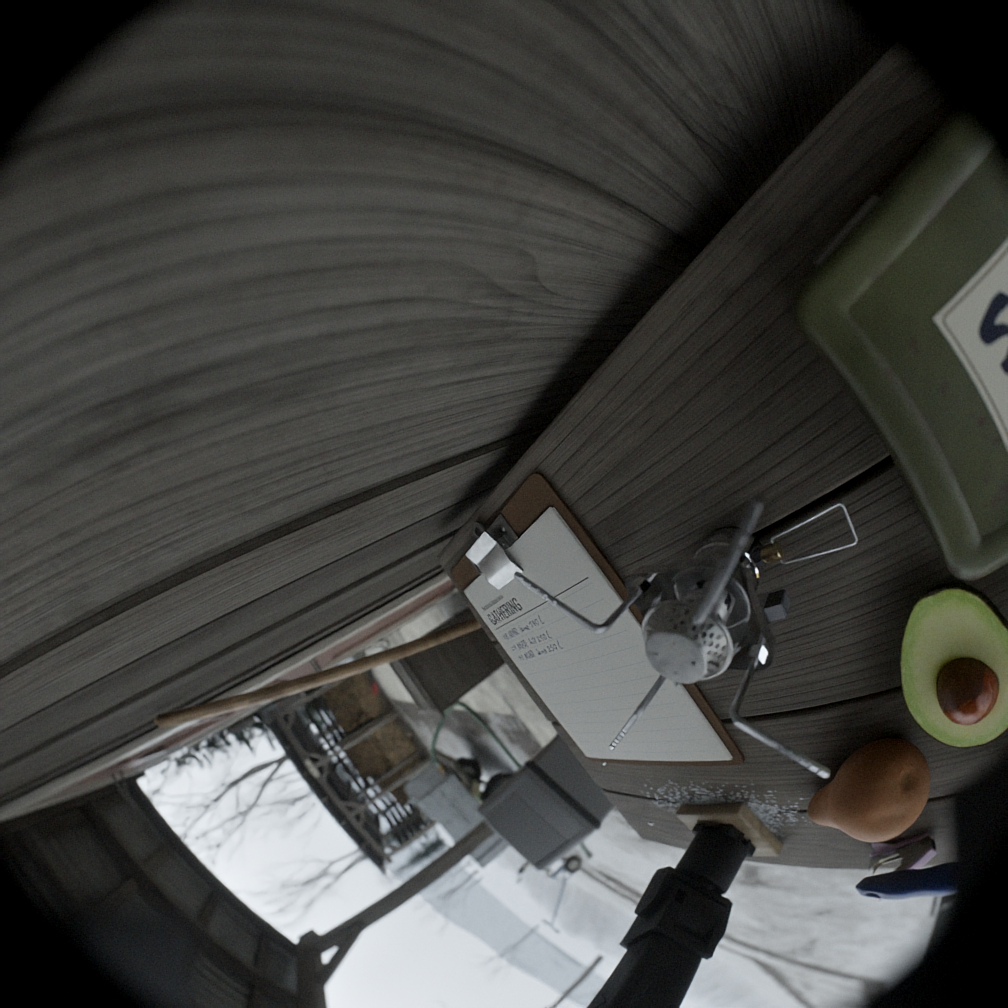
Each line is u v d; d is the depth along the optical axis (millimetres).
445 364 167
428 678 1874
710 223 151
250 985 499
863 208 54
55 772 215
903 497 103
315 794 5590
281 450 143
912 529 102
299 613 394
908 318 54
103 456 74
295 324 95
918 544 101
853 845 137
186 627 218
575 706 354
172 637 213
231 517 156
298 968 780
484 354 179
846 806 103
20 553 60
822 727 159
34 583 72
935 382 54
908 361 59
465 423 241
